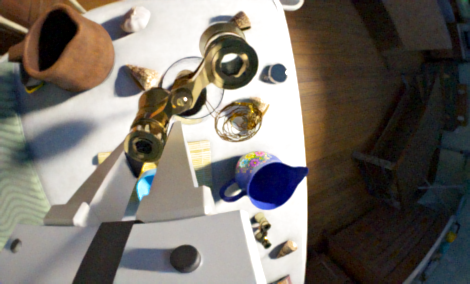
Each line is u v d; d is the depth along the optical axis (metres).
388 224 1.210
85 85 0.246
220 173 0.429
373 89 1.359
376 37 1.294
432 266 0.890
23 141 0.259
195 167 0.399
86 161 0.335
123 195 0.088
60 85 0.207
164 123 0.107
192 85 0.095
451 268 0.738
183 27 0.347
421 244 0.855
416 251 0.828
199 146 0.391
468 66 1.153
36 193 0.280
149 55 0.341
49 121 0.292
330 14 1.122
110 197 0.076
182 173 0.073
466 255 0.717
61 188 0.322
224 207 0.448
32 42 0.144
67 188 0.327
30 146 0.281
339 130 1.302
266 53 0.408
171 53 0.352
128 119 0.351
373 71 1.331
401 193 1.063
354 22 1.196
